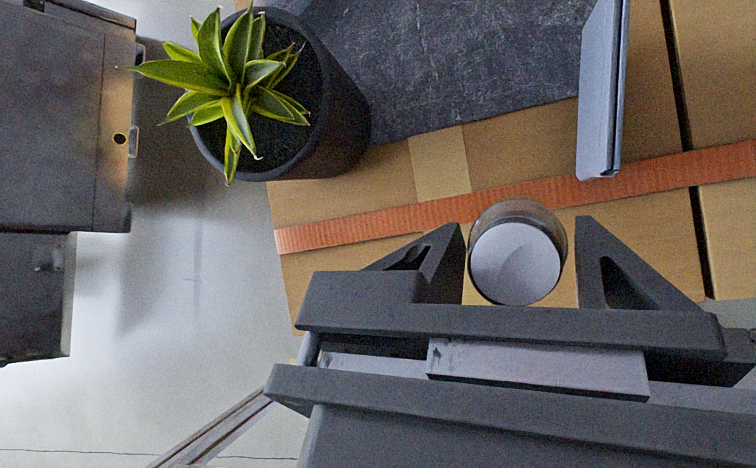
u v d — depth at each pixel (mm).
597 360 71
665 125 284
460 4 321
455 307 85
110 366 1530
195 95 245
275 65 221
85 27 943
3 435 1781
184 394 1420
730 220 276
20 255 1293
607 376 69
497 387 72
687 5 275
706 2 271
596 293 102
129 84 1017
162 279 1412
